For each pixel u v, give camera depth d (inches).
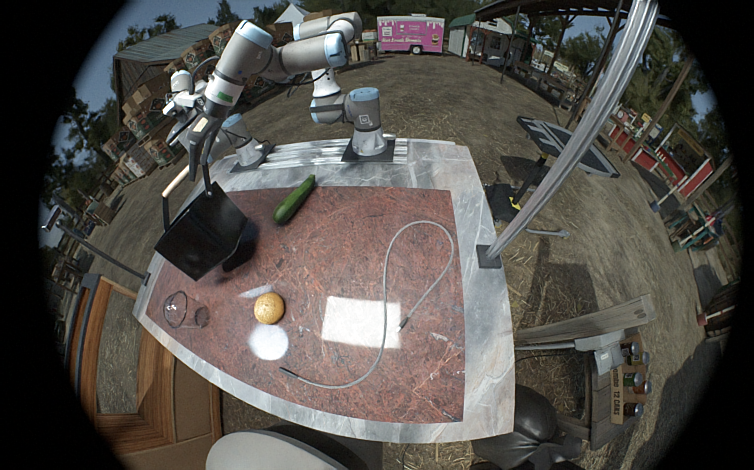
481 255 15.98
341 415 9.69
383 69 186.02
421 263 16.16
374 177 22.43
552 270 44.02
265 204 20.69
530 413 17.57
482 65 270.30
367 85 138.07
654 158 82.71
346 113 18.88
